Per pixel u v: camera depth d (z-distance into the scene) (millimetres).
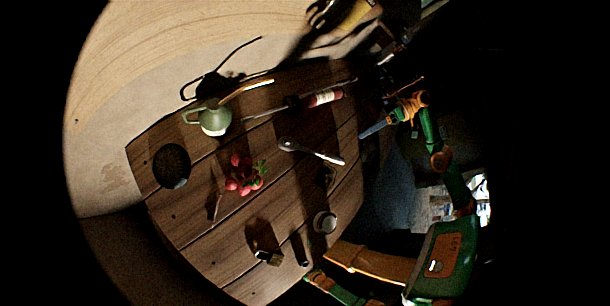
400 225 2046
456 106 1271
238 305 656
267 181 378
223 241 275
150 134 254
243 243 296
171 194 250
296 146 426
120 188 262
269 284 275
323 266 1177
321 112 544
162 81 192
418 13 446
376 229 1686
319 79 602
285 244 343
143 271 205
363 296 958
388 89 1044
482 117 883
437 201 3015
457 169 229
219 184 318
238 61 324
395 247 1443
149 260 331
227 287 222
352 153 563
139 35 67
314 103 479
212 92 370
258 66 408
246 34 224
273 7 188
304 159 451
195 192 284
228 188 308
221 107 288
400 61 1767
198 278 638
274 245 329
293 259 335
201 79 286
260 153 392
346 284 1199
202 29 148
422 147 2184
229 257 265
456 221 164
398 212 2084
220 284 218
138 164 218
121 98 119
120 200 296
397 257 338
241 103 406
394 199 2091
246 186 319
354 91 716
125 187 298
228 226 295
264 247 315
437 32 1083
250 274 268
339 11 280
